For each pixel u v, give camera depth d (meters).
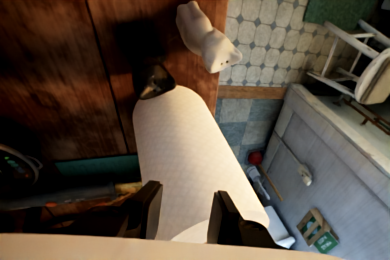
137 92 0.180
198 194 0.176
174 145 0.214
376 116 1.278
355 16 1.224
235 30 1.024
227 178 0.197
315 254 0.051
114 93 0.272
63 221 0.391
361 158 1.021
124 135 0.324
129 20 0.225
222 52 0.190
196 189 0.179
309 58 1.318
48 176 0.322
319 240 1.394
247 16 1.000
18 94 0.236
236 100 1.336
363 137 1.143
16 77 0.225
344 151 1.101
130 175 0.381
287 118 1.502
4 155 0.227
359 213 1.116
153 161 0.214
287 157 1.604
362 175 1.032
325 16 1.145
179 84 0.296
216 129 0.266
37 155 0.262
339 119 1.184
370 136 1.172
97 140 0.310
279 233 1.679
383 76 1.014
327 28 1.163
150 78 0.181
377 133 1.221
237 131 1.547
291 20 1.098
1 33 0.199
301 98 1.319
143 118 0.260
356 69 1.558
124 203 0.089
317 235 1.354
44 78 0.234
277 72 1.301
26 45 0.211
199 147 0.214
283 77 1.347
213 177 0.190
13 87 0.230
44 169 0.312
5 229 0.354
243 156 1.798
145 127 0.249
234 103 1.347
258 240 0.067
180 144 0.214
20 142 0.243
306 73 1.392
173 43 0.256
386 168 0.938
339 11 1.162
